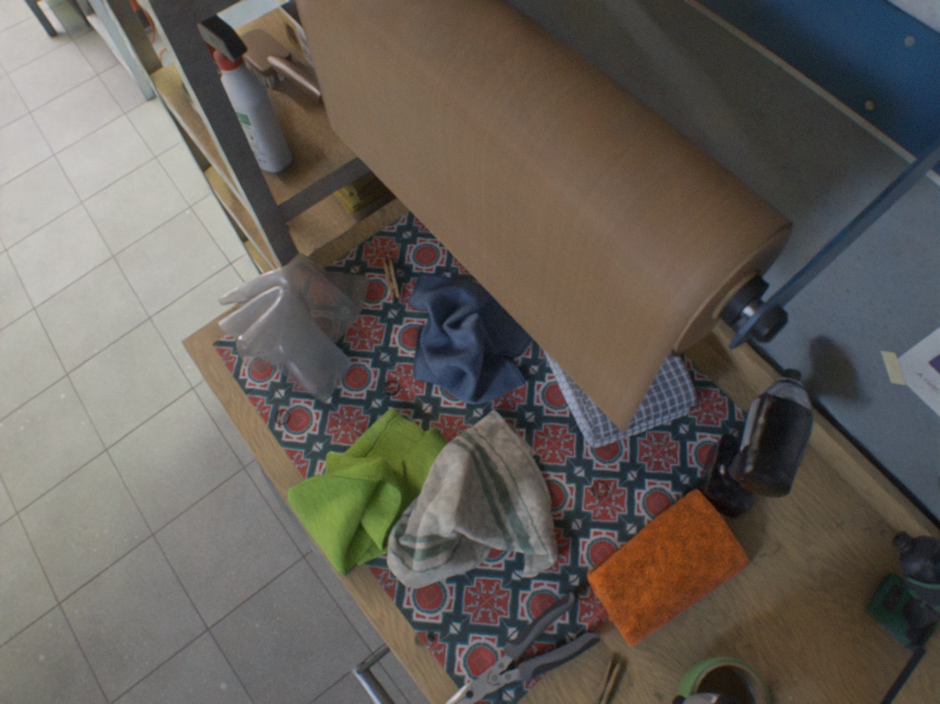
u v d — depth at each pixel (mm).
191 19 636
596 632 754
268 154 924
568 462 846
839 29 506
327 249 994
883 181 564
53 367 1873
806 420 658
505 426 859
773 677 726
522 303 557
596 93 405
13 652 1519
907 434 727
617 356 469
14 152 2266
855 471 801
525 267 506
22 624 1549
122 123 2316
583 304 463
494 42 430
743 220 362
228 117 759
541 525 788
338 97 619
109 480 1720
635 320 416
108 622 1555
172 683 1495
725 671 731
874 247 616
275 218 943
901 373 678
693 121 720
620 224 386
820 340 763
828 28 513
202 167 1294
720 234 361
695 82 681
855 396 767
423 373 891
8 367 1874
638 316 409
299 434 864
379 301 952
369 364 909
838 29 507
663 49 688
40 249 2067
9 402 1822
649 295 388
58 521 1668
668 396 814
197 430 1786
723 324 877
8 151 2270
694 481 833
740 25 583
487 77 427
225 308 1958
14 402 1822
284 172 961
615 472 839
